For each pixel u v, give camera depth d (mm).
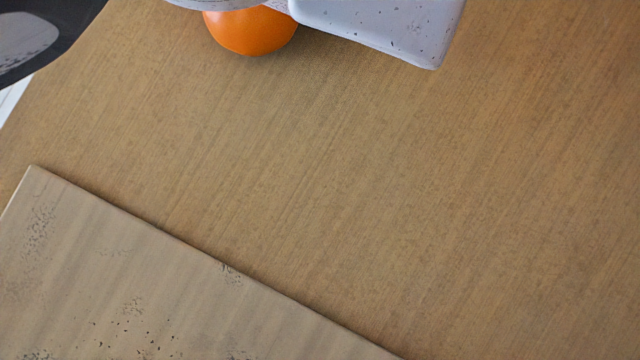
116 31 385
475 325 379
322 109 383
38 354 369
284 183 382
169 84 384
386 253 380
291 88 384
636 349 378
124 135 383
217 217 381
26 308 370
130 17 385
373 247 380
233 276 371
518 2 385
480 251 380
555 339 378
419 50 266
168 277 371
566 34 385
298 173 382
